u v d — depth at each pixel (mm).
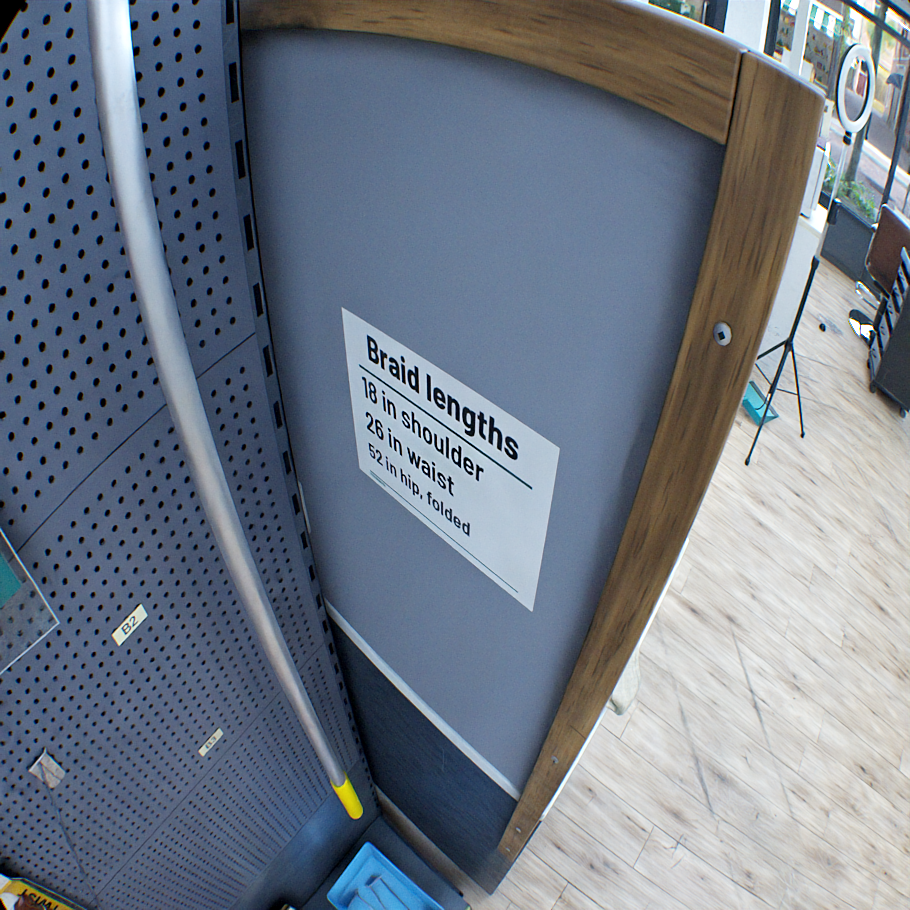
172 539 410
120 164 175
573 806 1436
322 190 376
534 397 335
